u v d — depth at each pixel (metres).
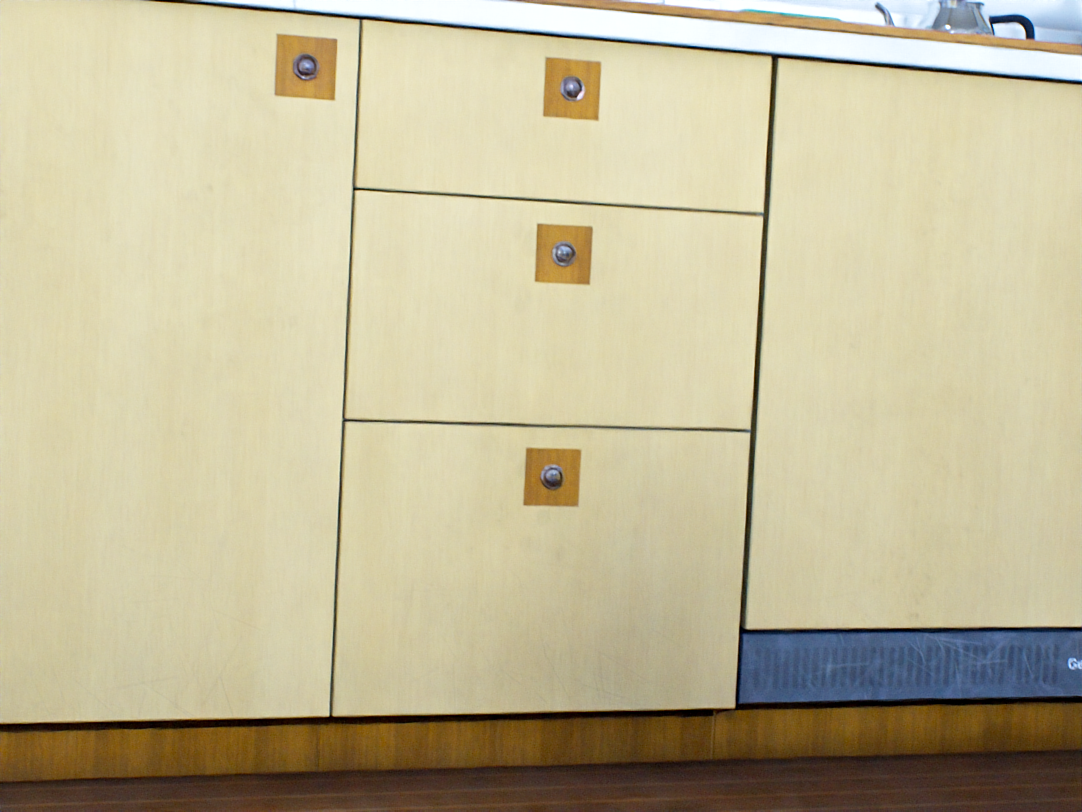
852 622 2.389
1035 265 2.427
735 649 2.345
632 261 2.266
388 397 2.191
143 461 2.114
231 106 2.113
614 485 2.281
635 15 2.221
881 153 2.351
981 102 2.387
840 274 2.348
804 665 2.382
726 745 2.421
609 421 2.273
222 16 2.102
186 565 2.137
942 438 2.407
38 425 2.078
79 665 2.111
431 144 2.183
